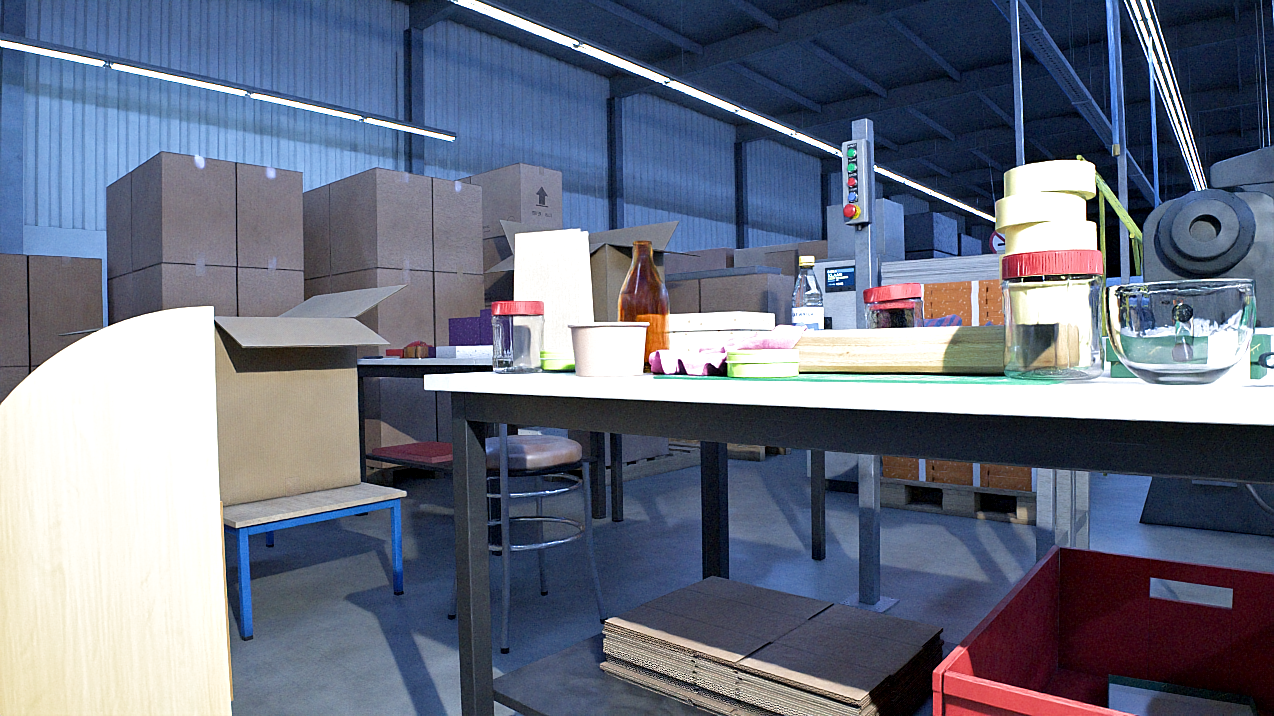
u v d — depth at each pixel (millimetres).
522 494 2020
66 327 4299
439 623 2183
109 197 4523
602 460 3503
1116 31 5321
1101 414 574
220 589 1050
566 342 1268
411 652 1970
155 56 9382
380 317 4364
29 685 900
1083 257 624
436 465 3294
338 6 11373
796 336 882
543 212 5530
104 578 958
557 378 989
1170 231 2861
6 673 885
